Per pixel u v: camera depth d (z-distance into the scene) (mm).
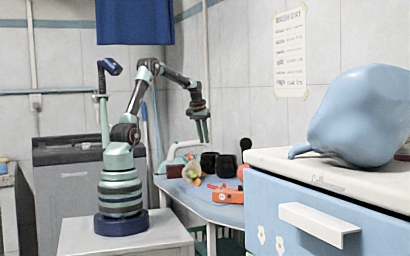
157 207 3088
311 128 698
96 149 2294
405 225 535
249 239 932
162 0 2486
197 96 1797
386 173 652
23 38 2713
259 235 887
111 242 1312
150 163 3048
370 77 632
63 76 2810
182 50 2680
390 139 653
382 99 630
